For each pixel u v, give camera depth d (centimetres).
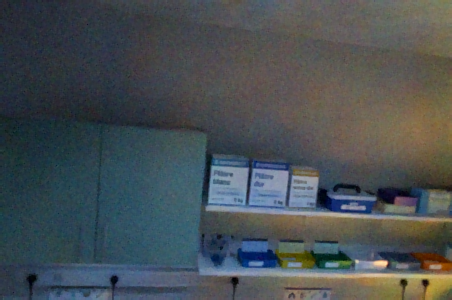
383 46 195.5
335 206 182.4
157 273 186.9
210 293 198.5
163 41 180.3
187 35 182.0
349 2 129.7
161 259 157.7
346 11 140.5
